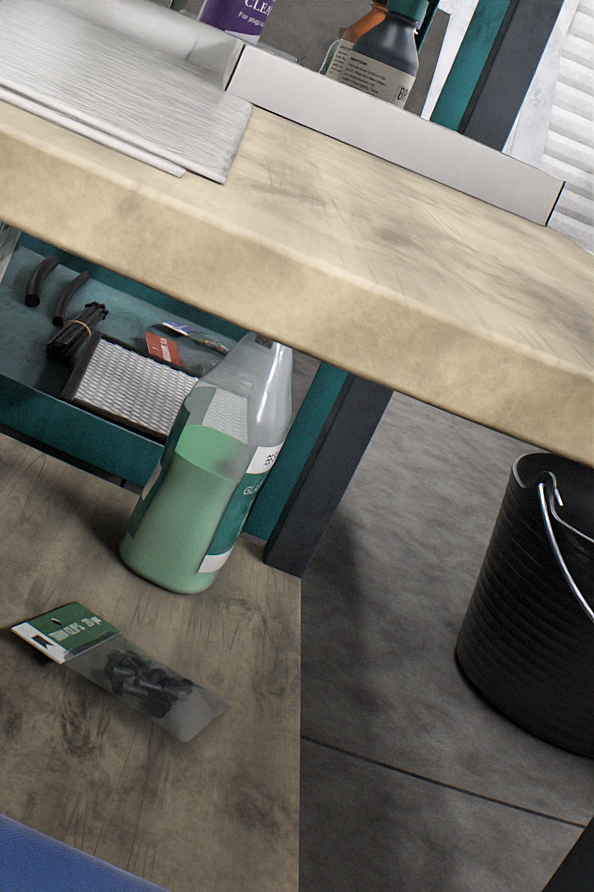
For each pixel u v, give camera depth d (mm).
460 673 1072
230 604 782
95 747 554
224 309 207
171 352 1349
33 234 211
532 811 843
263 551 895
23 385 980
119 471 971
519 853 772
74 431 975
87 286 1543
